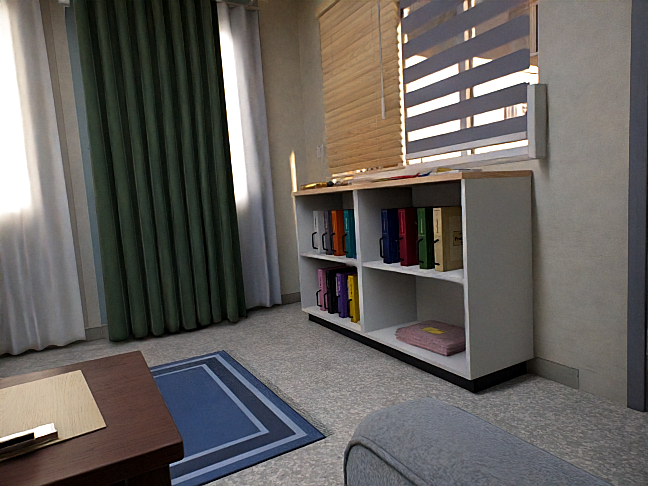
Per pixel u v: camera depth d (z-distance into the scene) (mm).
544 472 283
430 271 1855
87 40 2404
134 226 2601
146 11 2634
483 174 1626
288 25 3306
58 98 2599
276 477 1258
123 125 2596
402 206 2347
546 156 1710
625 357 1536
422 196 2307
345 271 2718
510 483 275
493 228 1678
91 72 2423
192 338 2665
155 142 2595
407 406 385
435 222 1826
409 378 1882
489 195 1656
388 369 1995
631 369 1510
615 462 1238
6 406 784
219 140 2776
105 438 655
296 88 3368
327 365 2089
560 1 1605
